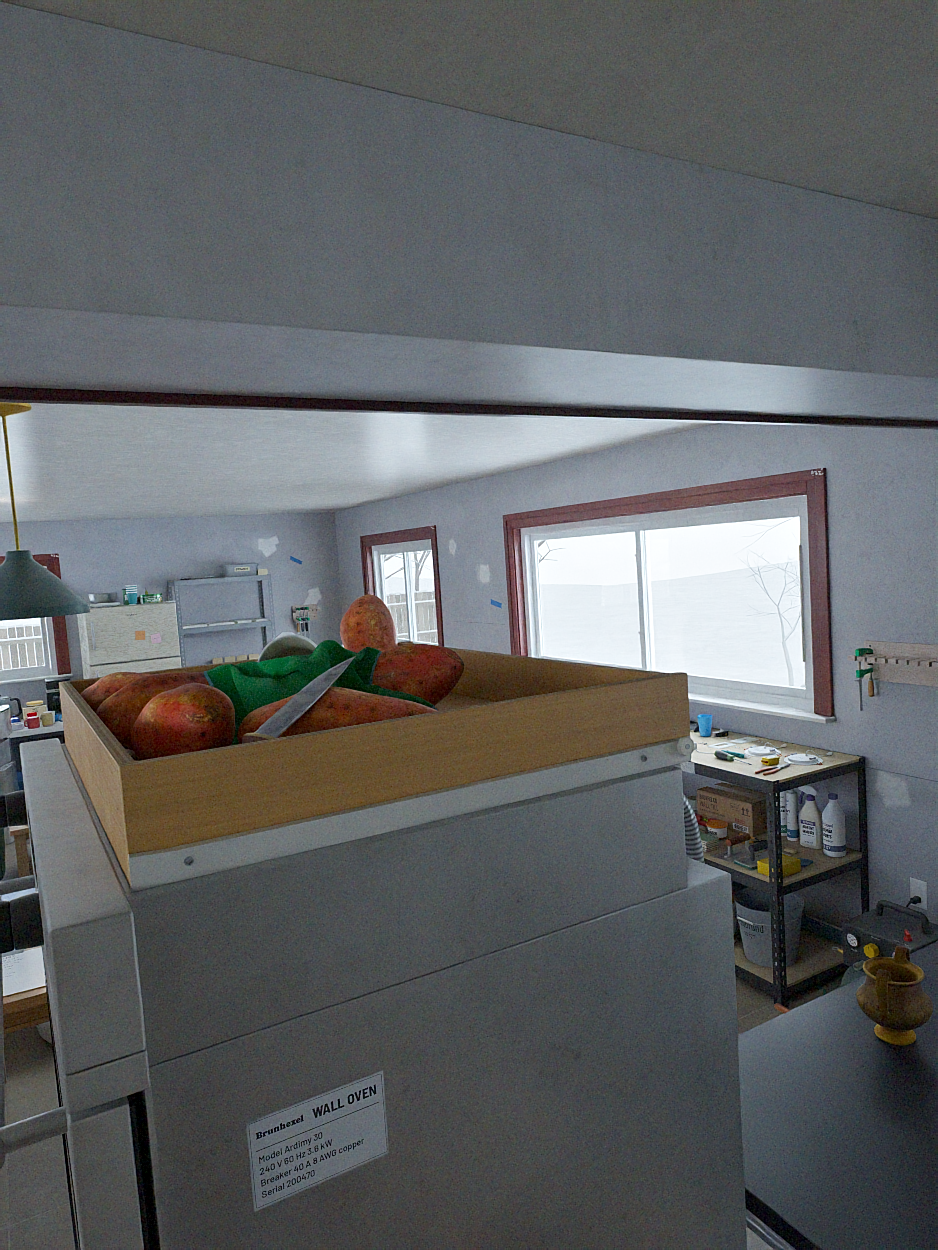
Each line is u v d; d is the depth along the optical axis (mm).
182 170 900
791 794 3725
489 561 6007
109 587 7574
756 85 1055
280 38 899
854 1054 1511
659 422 3875
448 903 697
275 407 1350
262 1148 626
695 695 4340
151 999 583
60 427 3027
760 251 1329
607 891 780
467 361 1189
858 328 1452
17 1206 2525
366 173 1002
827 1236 1123
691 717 4379
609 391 1486
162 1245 561
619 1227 802
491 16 886
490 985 720
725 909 857
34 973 2374
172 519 7818
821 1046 1541
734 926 3680
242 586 8160
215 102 914
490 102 1053
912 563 3245
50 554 7313
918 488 3195
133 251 879
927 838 3300
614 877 784
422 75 985
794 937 3449
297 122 959
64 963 525
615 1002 789
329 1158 652
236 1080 615
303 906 635
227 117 921
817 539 3585
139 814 591
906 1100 1380
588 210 1163
